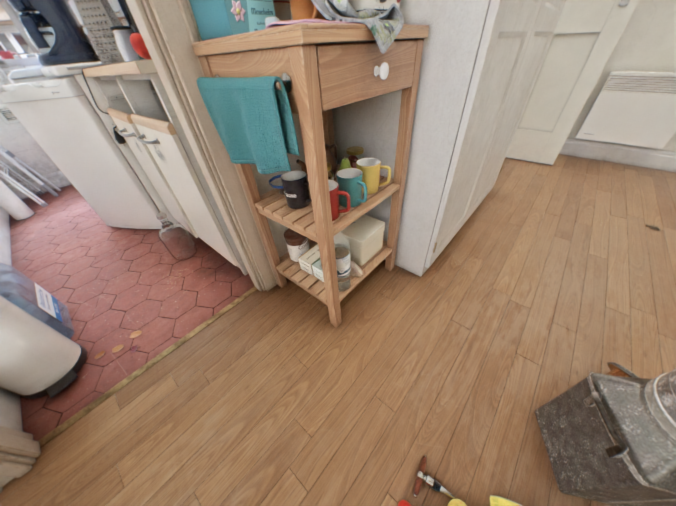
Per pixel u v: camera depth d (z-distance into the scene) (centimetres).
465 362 79.8
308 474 61.0
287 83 42.8
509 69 76.7
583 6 140.8
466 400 71.4
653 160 177.1
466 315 93.3
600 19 139.7
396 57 54.8
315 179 52.3
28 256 141.8
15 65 180.1
